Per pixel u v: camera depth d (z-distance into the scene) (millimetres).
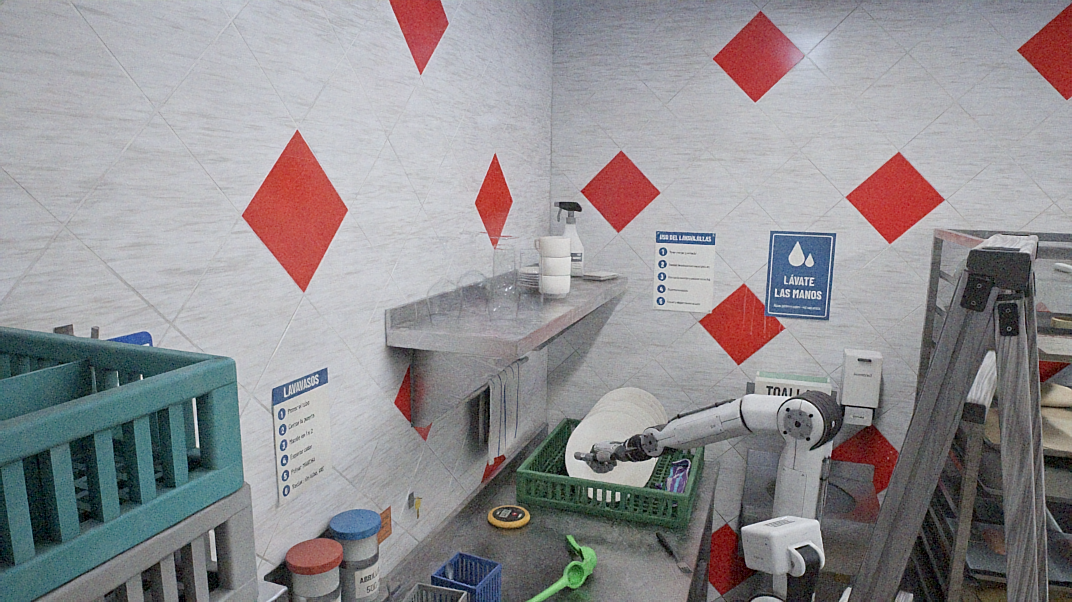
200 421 478
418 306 1565
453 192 1721
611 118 2324
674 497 1867
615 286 2160
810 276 2189
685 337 2359
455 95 1692
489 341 1384
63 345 536
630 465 2029
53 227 768
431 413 1583
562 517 1937
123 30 832
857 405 2115
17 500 353
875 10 2011
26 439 353
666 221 2317
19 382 477
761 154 2183
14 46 711
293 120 1143
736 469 2372
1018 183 1959
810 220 2166
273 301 1129
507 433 1983
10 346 560
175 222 930
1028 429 890
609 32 2280
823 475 1335
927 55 1985
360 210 1345
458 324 1505
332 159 1249
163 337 926
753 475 2258
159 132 894
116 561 408
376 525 1280
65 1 759
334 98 1241
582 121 2358
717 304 2306
